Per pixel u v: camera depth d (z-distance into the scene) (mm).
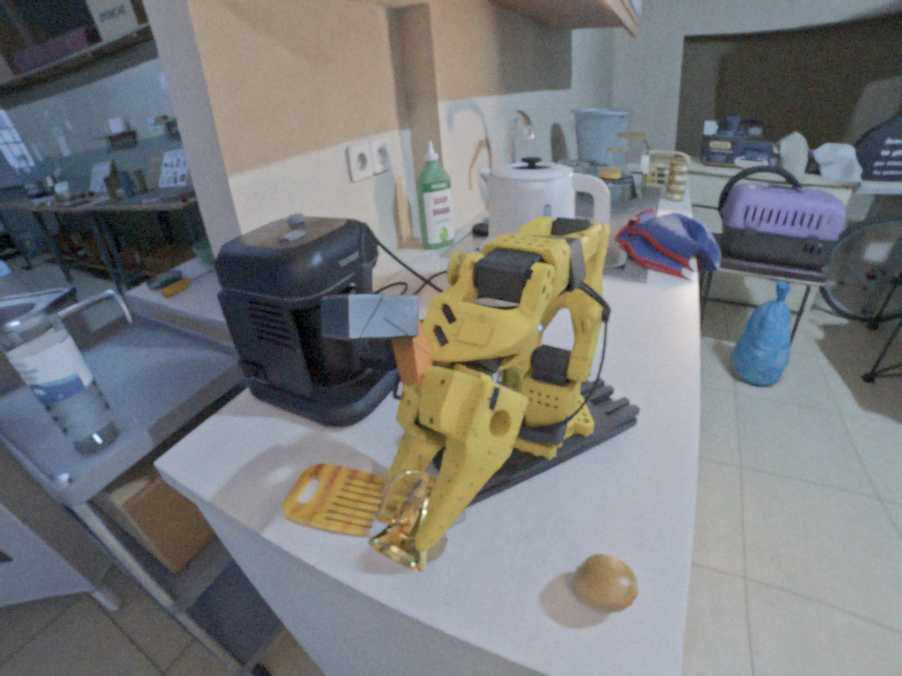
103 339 960
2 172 5416
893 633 955
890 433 1492
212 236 753
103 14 2556
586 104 2621
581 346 374
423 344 250
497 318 244
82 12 4297
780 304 1685
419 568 243
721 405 1767
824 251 1558
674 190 1375
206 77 578
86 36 2765
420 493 221
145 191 3078
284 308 504
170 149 3118
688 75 3401
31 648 1079
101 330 974
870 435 1494
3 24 3360
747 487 1381
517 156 1593
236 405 624
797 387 1795
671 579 347
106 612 1149
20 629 1125
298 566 421
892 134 1931
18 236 5459
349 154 900
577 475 469
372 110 948
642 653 297
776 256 1675
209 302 1012
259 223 737
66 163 4143
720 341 2189
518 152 1597
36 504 953
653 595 337
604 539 394
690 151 3721
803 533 1194
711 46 3201
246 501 467
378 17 889
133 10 2462
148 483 715
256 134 688
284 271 474
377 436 552
